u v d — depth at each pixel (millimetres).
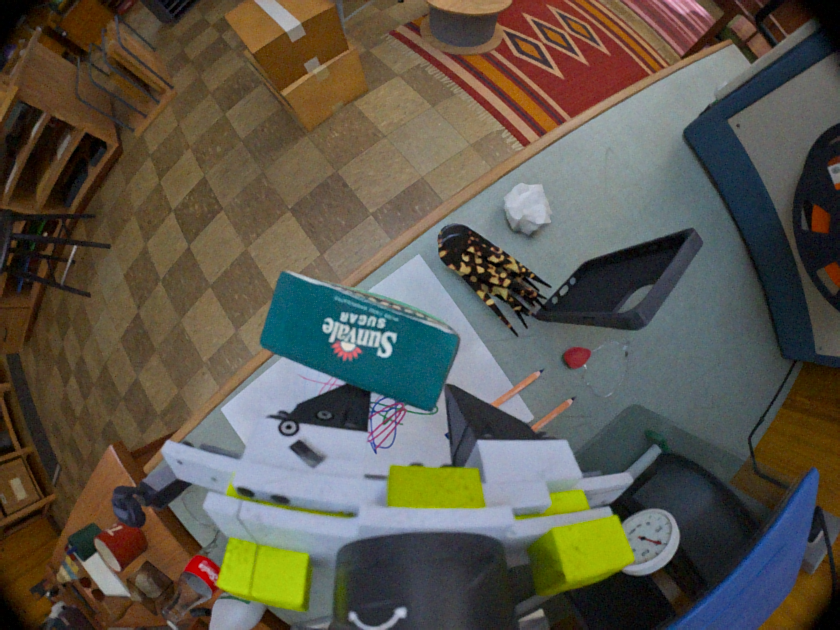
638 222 300
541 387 310
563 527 81
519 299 308
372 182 1063
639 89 291
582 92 1012
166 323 1111
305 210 1074
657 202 298
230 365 1103
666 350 303
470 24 869
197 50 1066
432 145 1051
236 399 321
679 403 304
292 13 584
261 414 321
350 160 1062
